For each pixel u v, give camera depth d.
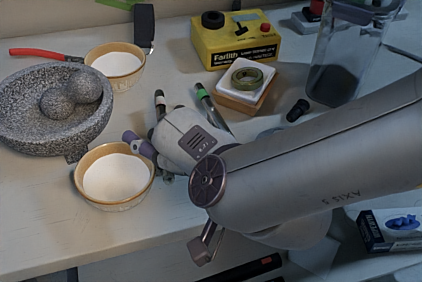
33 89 0.735
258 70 0.810
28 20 0.939
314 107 0.824
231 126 0.778
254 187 0.299
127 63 0.857
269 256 1.216
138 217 0.633
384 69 0.921
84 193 0.579
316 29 1.007
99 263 1.216
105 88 0.699
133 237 0.609
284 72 0.901
